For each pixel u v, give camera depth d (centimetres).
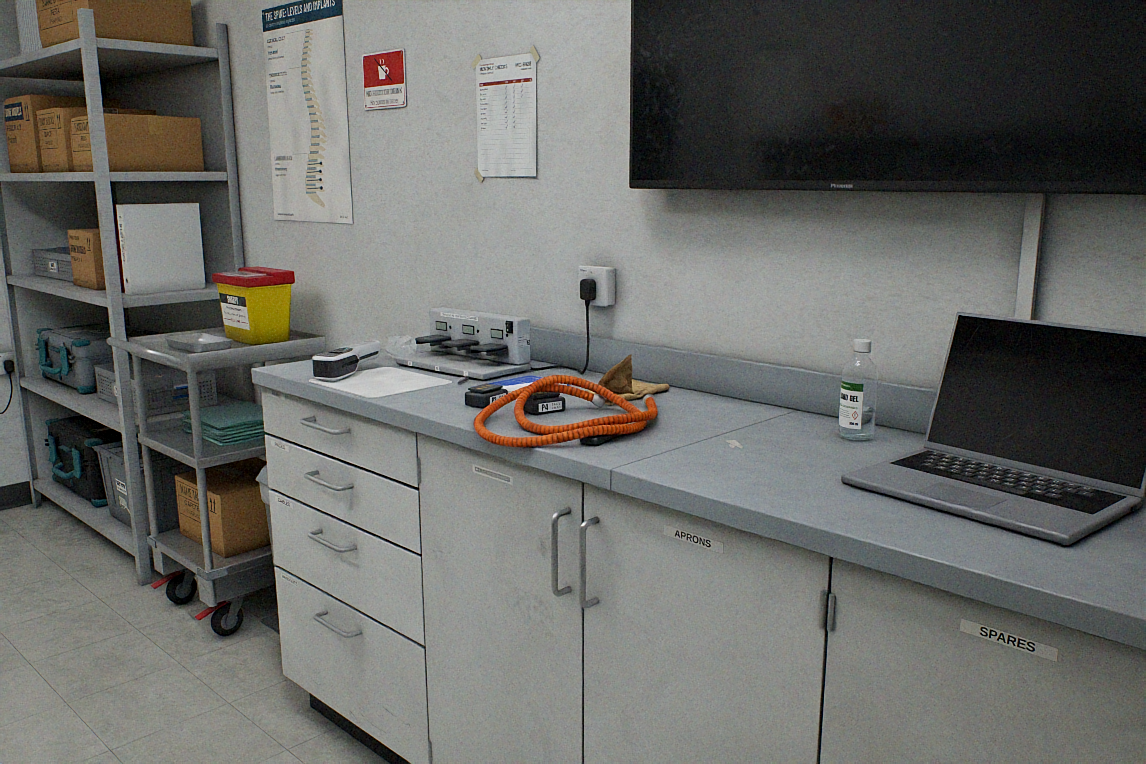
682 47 183.4
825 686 128.9
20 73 362.1
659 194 202.8
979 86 146.3
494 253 242.7
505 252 239.7
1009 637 110.0
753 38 172.4
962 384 150.7
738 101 176.7
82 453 368.2
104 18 303.3
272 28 299.0
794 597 130.2
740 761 141.6
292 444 222.8
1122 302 144.1
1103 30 133.4
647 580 149.2
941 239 162.1
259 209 323.1
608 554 154.3
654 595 148.6
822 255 178.2
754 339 191.8
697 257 198.5
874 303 172.5
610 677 158.6
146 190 385.1
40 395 406.9
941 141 151.7
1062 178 140.1
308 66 288.2
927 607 116.7
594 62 209.6
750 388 191.9
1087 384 136.8
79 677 267.2
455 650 189.0
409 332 273.8
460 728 192.2
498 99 232.3
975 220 157.6
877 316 172.5
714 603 140.3
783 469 147.7
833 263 176.9
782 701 134.4
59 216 401.6
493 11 229.2
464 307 254.5
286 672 243.7
